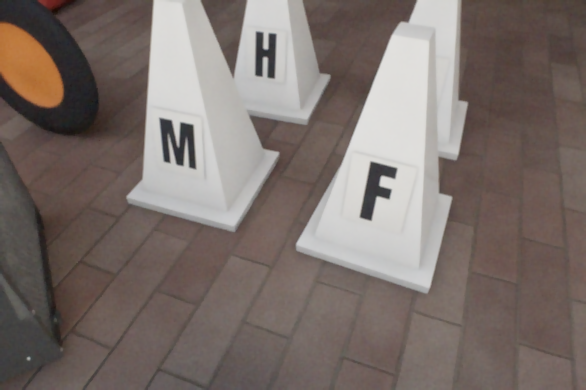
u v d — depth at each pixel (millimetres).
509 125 976
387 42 1287
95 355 578
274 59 933
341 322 617
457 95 970
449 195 808
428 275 656
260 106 994
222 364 571
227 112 719
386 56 525
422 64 514
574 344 591
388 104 553
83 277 671
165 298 644
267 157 859
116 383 551
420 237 630
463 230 745
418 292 654
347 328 610
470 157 891
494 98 1060
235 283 665
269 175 848
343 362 574
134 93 1072
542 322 616
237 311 629
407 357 579
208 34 649
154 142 721
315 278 672
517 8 1501
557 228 748
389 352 584
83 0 1549
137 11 1466
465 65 1184
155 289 656
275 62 935
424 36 504
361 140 591
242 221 759
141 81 1115
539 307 634
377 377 559
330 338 599
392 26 1374
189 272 679
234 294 650
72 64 781
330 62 1192
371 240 665
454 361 575
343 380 556
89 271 679
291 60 925
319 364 572
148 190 781
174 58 630
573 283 665
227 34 1325
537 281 668
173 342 593
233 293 652
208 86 661
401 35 509
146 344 591
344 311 630
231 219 738
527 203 793
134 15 1440
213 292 653
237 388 548
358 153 600
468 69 1168
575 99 1060
